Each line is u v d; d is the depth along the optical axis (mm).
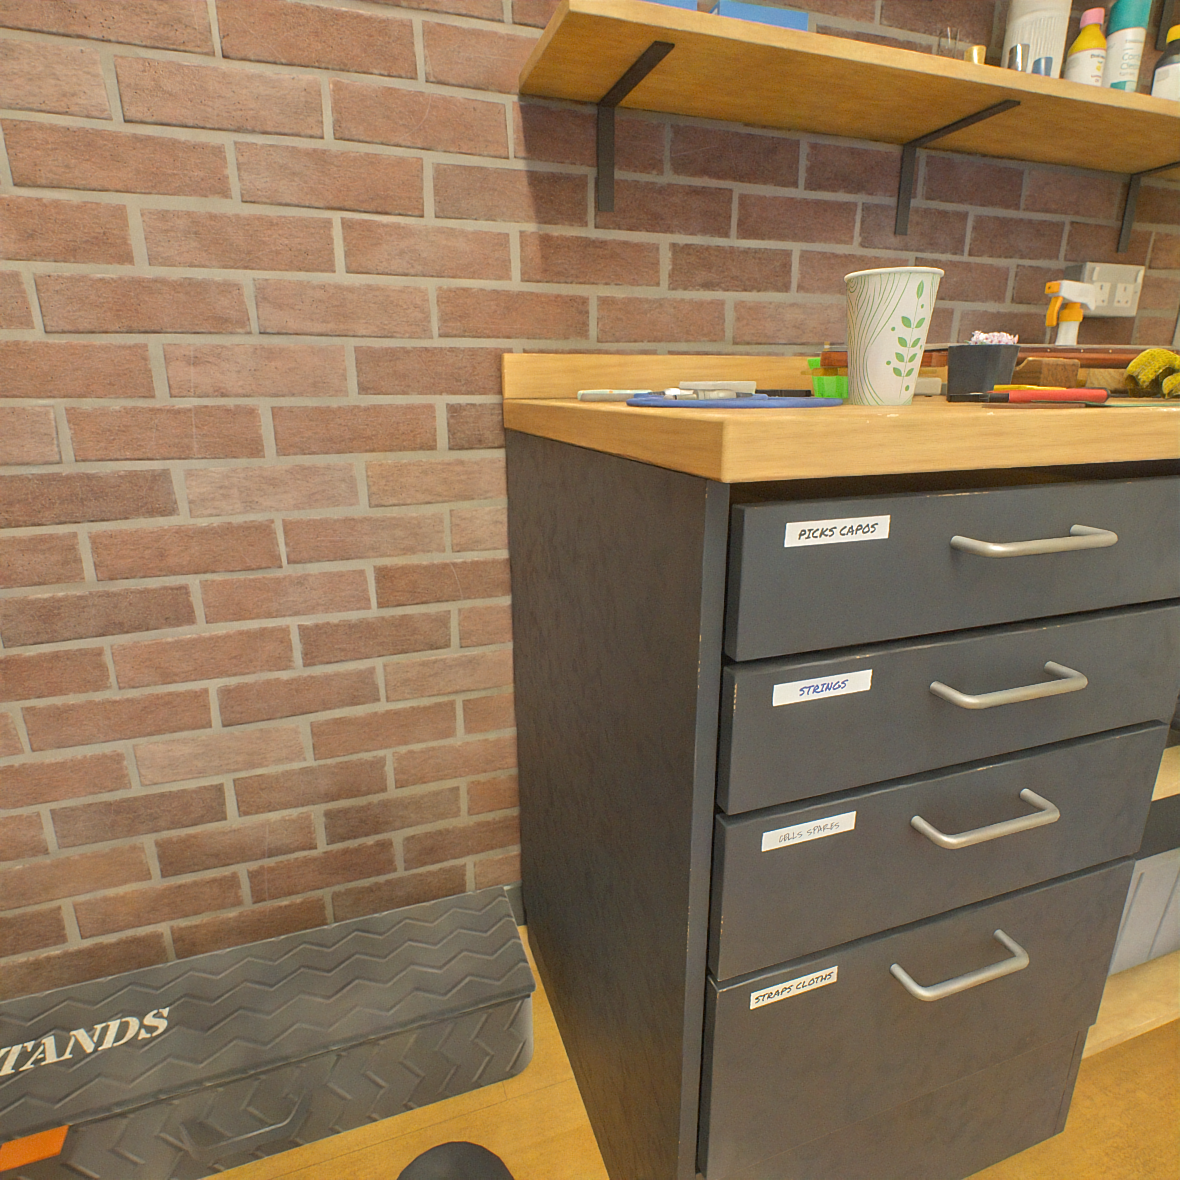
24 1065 823
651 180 988
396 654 1044
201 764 991
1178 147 1115
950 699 522
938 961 636
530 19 884
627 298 1018
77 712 921
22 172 762
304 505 947
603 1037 804
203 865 1028
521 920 1227
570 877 878
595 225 978
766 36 772
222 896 1051
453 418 980
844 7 1014
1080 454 517
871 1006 620
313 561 970
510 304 967
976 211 1178
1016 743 592
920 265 1167
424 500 998
